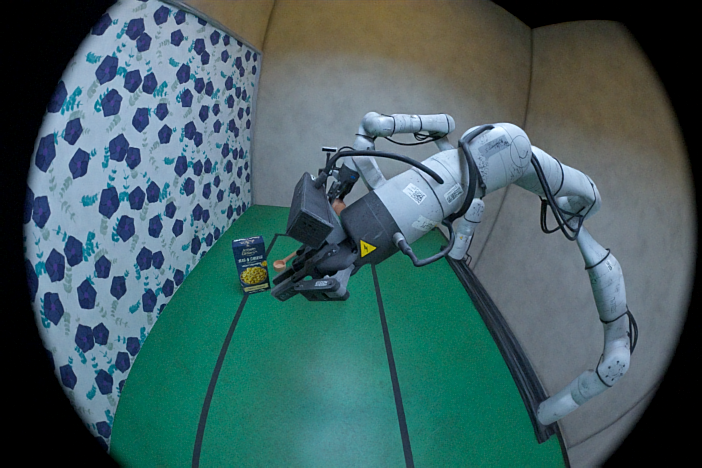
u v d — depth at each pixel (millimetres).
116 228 273
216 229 869
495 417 331
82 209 144
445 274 934
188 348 396
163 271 487
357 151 197
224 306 574
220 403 303
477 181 195
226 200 941
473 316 702
